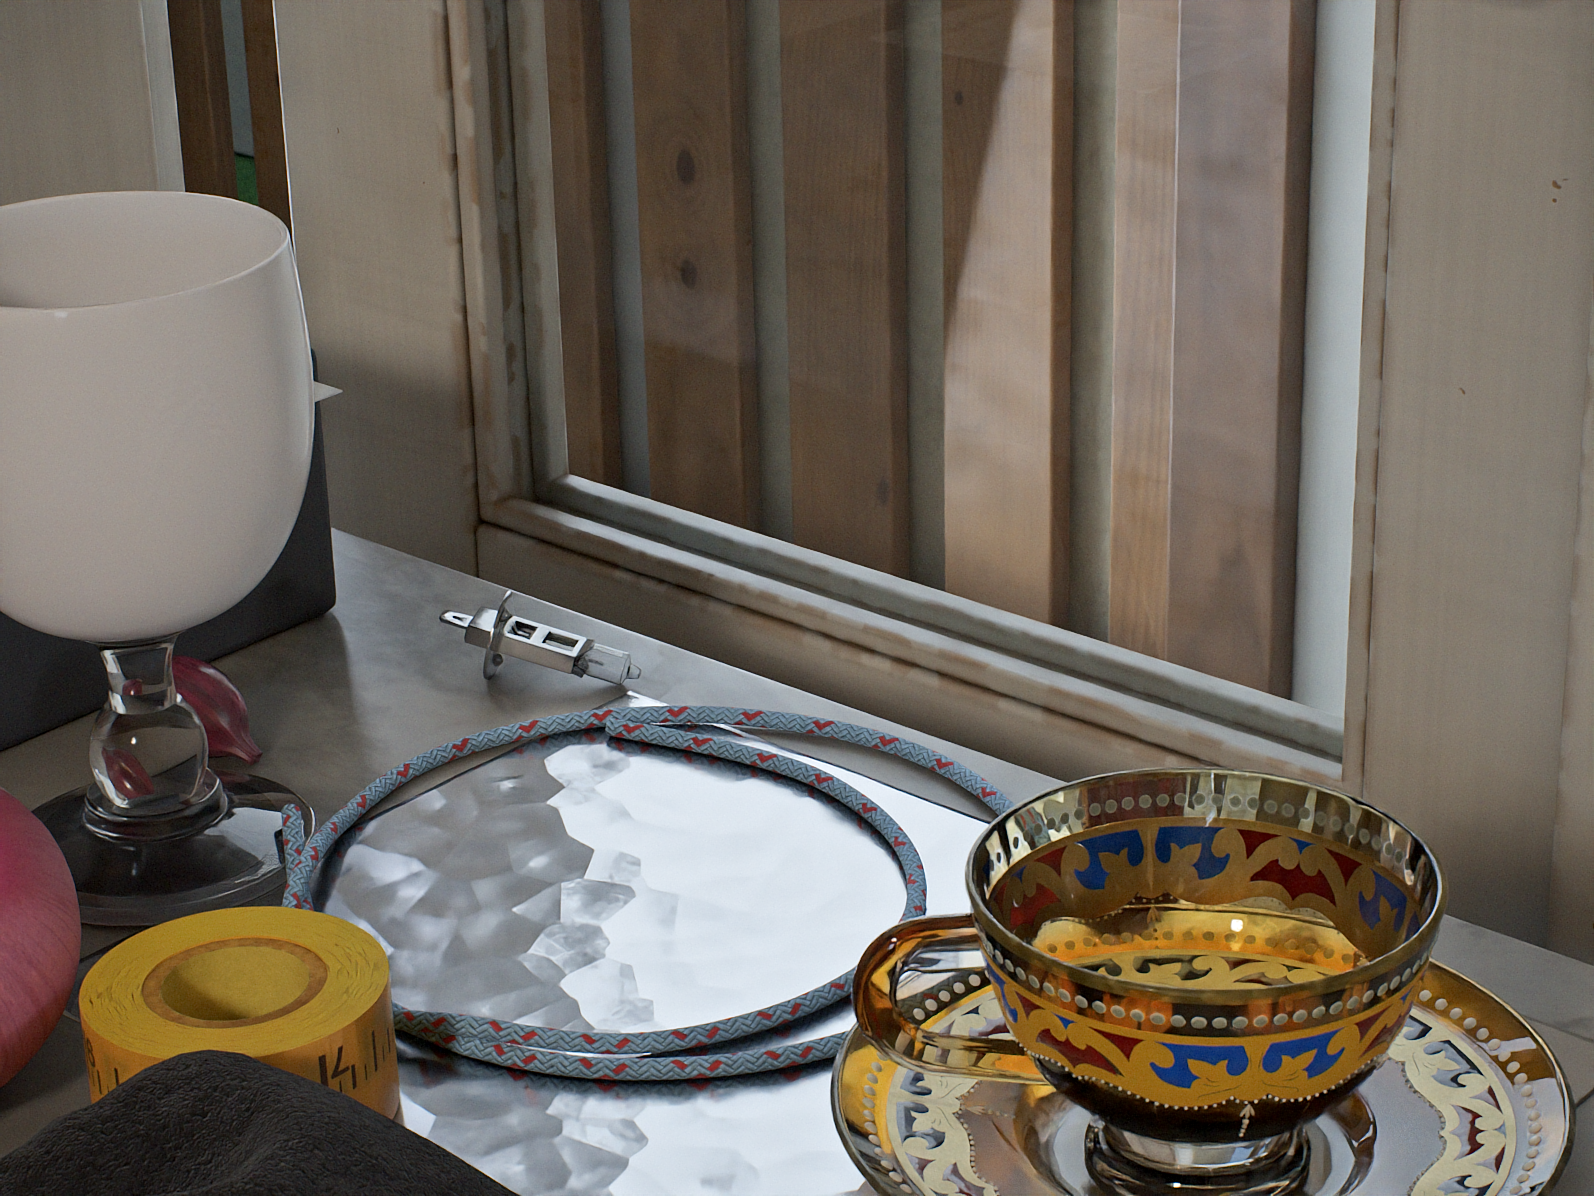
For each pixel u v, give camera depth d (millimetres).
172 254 785
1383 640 863
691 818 809
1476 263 810
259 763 841
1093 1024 615
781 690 872
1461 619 845
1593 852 824
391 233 1064
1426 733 863
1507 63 788
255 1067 631
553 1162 677
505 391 1068
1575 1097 690
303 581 911
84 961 754
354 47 1047
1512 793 851
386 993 683
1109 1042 616
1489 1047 680
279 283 734
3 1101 702
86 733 859
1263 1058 612
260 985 703
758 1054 703
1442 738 860
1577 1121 682
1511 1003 724
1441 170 808
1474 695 850
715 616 1022
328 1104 619
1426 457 837
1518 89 788
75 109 1040
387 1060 686
